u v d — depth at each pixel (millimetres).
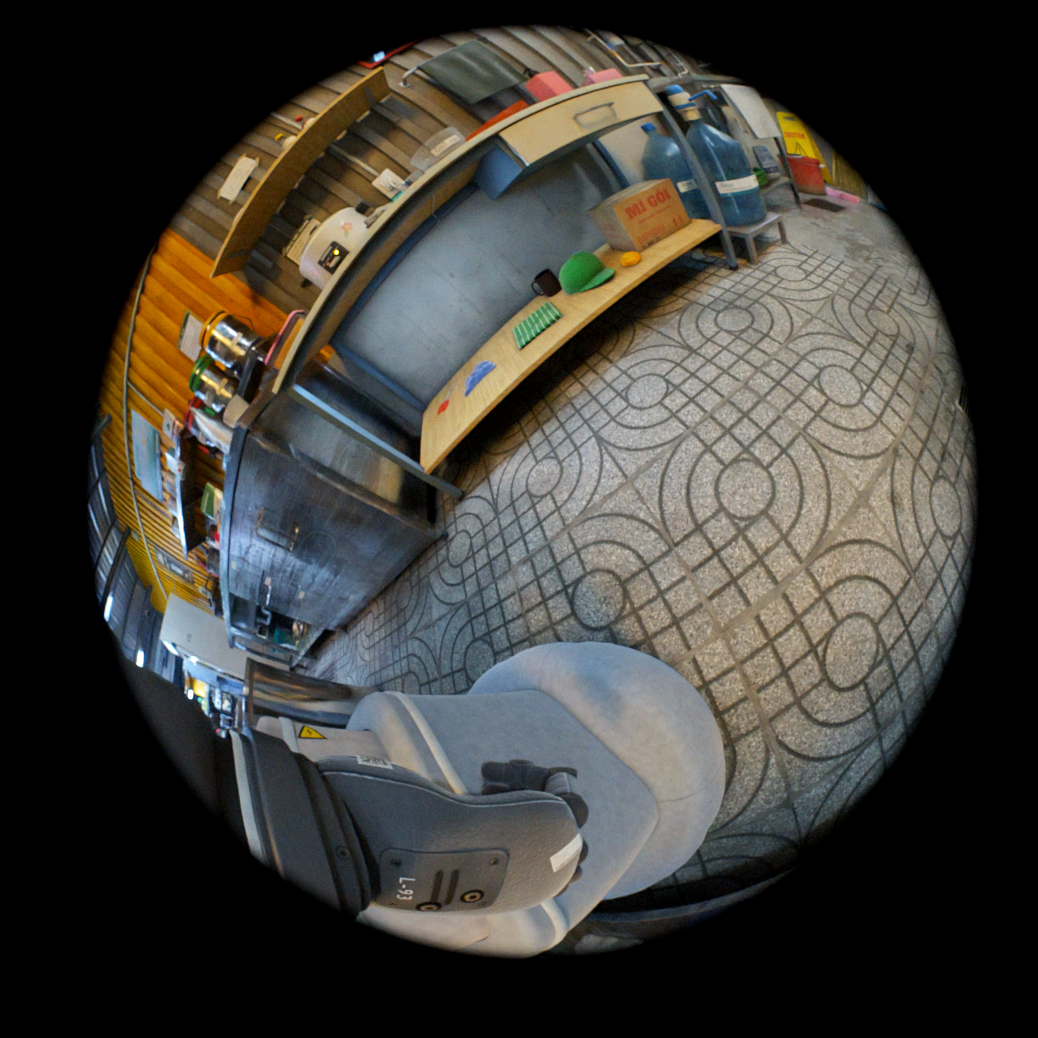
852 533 281
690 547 510
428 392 1279
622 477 686
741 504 469
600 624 561
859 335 312
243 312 640
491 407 871
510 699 325
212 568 988
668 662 437
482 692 453
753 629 362
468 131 484
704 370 642
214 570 1002
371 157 454
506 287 1043
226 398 656
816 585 308
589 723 320
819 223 398
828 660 234
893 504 216
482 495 1025
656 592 517
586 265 766
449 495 1179
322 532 816
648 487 628
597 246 981
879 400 267
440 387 1282
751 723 279
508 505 911
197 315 469
